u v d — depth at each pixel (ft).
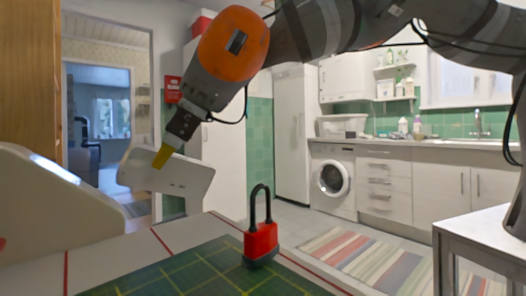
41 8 1.890
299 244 6.779
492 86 7.166
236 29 1.322
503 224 1.826
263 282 0.912
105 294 0.862
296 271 0.991
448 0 1.483
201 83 1.332
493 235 1.719
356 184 8.022
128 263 1.072
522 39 1.460
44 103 1.893
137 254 1.147
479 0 1.505
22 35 1.817
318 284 0.908
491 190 5.455
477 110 6.521
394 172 7.079
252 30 1.350
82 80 21.326
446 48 1.676
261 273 0.968
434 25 1.615
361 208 7.894
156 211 7.623
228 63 1.339
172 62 8.071
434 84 8.213
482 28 1.513
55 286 0.924
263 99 10.779
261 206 10.046
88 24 9.959
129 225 8.322
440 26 1.594
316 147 9.367
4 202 1.075
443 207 6.160
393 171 7.101
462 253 1.741
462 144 5.745
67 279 0.962
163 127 7.843
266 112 10.889
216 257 1.093
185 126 1.366
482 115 6.977
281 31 1.596
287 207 9.866
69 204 1.225
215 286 0.894
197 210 7.475
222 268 1.007
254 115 10.416
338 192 8.499
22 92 1.812
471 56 1.632
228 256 1.100
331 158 8.852
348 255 6.132
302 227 7.905
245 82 1.491
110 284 0.917
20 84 1.806
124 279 0.946
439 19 1.564
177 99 8.038
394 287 4.902
